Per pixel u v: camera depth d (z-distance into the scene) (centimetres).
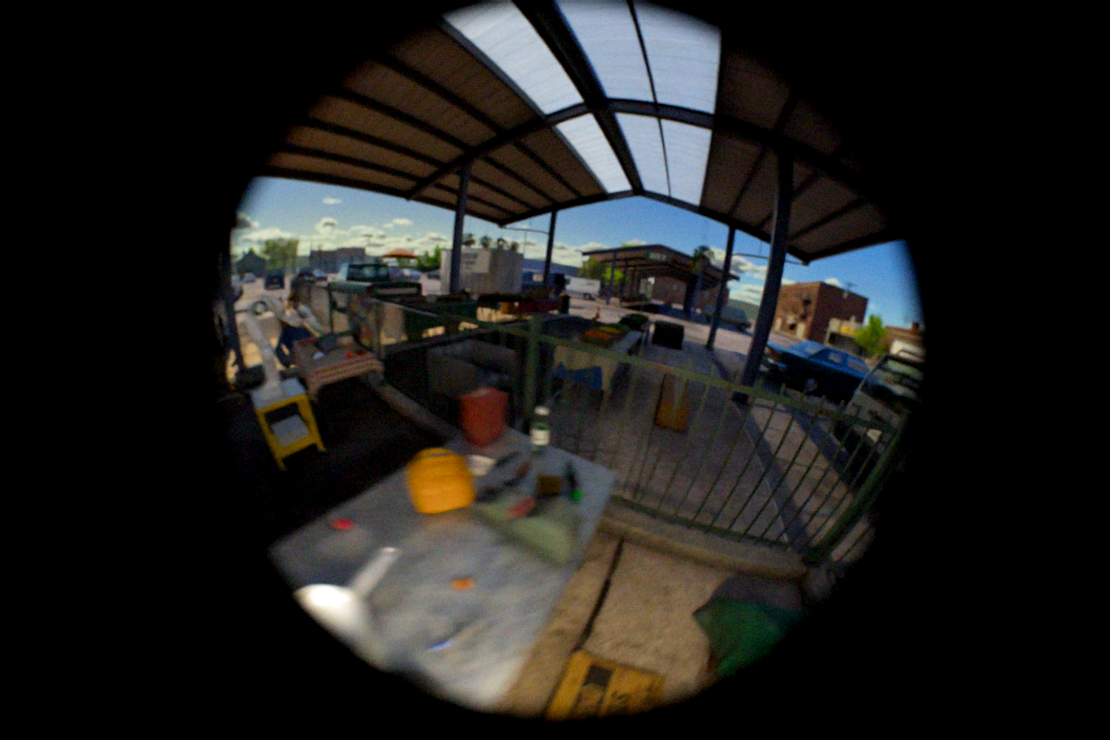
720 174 473.7
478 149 504.9
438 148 468.8
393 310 183.8
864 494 71.3
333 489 125.4
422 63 210.9
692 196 690.8
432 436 213.9
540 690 52.8
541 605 46.5
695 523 125.0
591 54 238.3
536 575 54.9
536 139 502.8
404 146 420.1
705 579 107.7
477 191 761.9
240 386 179.1
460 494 71.3
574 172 695.7
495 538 64.5
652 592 103.3
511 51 230.0
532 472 96.0
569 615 90.3
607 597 101.1
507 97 342.9
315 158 310.3
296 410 187.1
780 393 93.0
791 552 103.2
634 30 168.1
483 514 69.7
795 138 225.4
